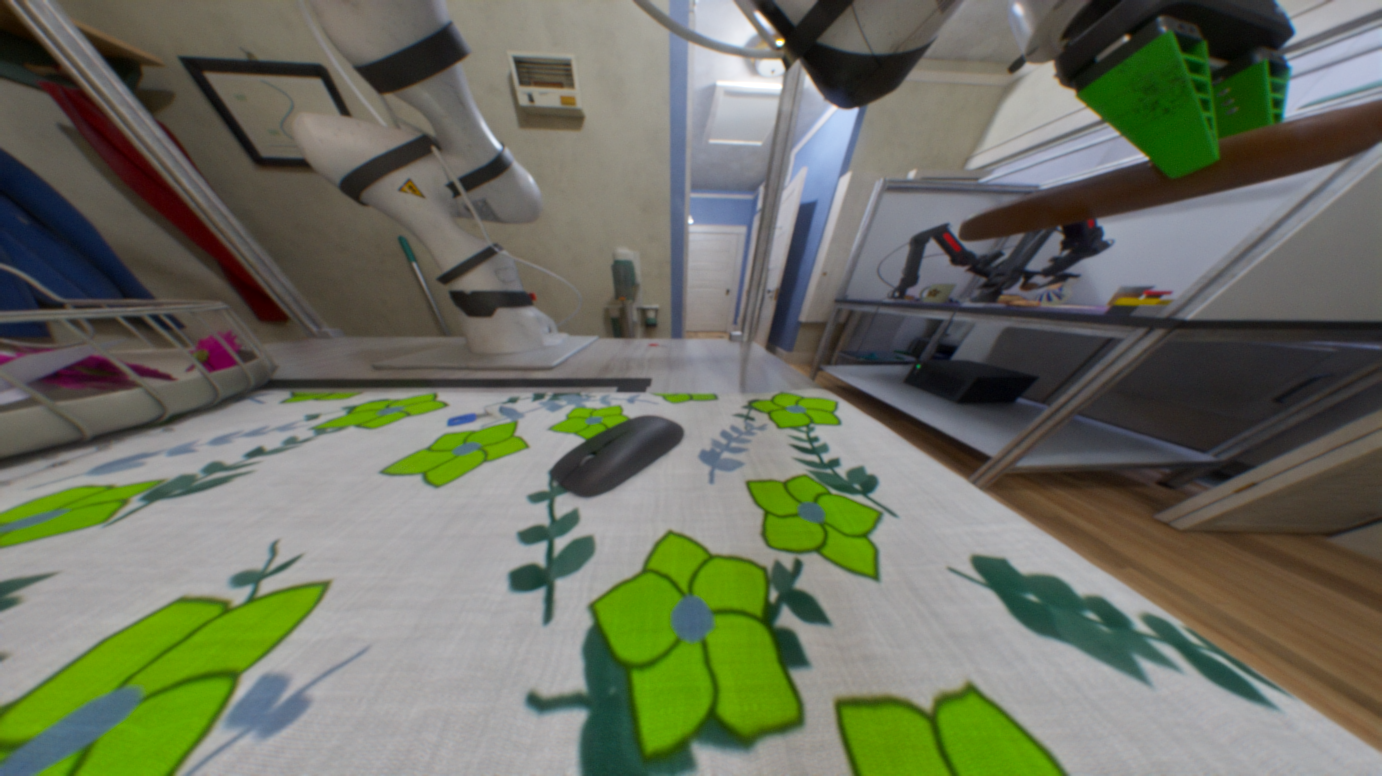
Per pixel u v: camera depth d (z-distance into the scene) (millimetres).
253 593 107
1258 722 74
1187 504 847
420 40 251
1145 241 1127
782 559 124
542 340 503
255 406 271
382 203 330
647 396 309
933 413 1286
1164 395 1228
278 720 76
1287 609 654
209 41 747
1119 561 767
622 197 1003
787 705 80
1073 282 1133
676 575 116
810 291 2277
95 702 79
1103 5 164
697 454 202
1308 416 824
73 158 715
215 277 937
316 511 147
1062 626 97
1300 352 963
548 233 1062
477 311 426
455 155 330
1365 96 759
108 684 83
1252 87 157
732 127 2232
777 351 2909
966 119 1719
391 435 222
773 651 92
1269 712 76
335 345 554
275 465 183
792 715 78
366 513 146
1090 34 148
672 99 856
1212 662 86
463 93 297
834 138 1901
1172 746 72
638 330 1329
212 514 144
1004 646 94
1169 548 808
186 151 816
